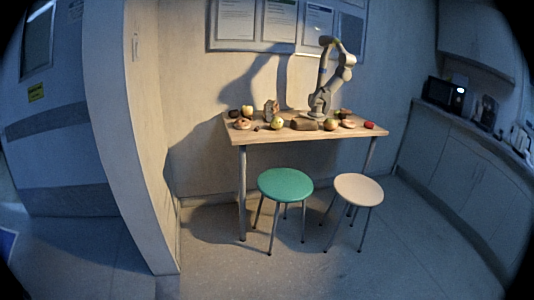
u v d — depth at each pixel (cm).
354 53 131.6
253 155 150.1
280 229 141.0
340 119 126.7
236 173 153.3
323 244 129.3
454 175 131.1
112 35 44.5
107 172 64.1
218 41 105.9
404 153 190.1
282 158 158.7
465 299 66.5
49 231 99.3
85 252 97.9
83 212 121.8
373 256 117.9
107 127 57.2
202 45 105.4
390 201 169.7
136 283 90.9
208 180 149.2
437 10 127.6
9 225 75.1
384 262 112.5
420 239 126.1
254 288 100.1
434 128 149.9
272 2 101.8
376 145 184.1
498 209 81.2
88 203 120.2
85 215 123.4
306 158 165.5
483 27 76.1
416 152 174.3
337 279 104.9
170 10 89.6
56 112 84.8
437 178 150.2
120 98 54.7
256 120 114.9
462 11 92.7
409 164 184.3
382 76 148.9
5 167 147.1
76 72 80.9
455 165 129.8
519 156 65.2
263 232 137.9
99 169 113.0
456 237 120.1
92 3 35.9
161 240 86.6
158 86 104.9
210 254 118.3
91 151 105.8
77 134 97.3
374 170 199.5
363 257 118.0
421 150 167.8
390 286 95.6
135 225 78.6
